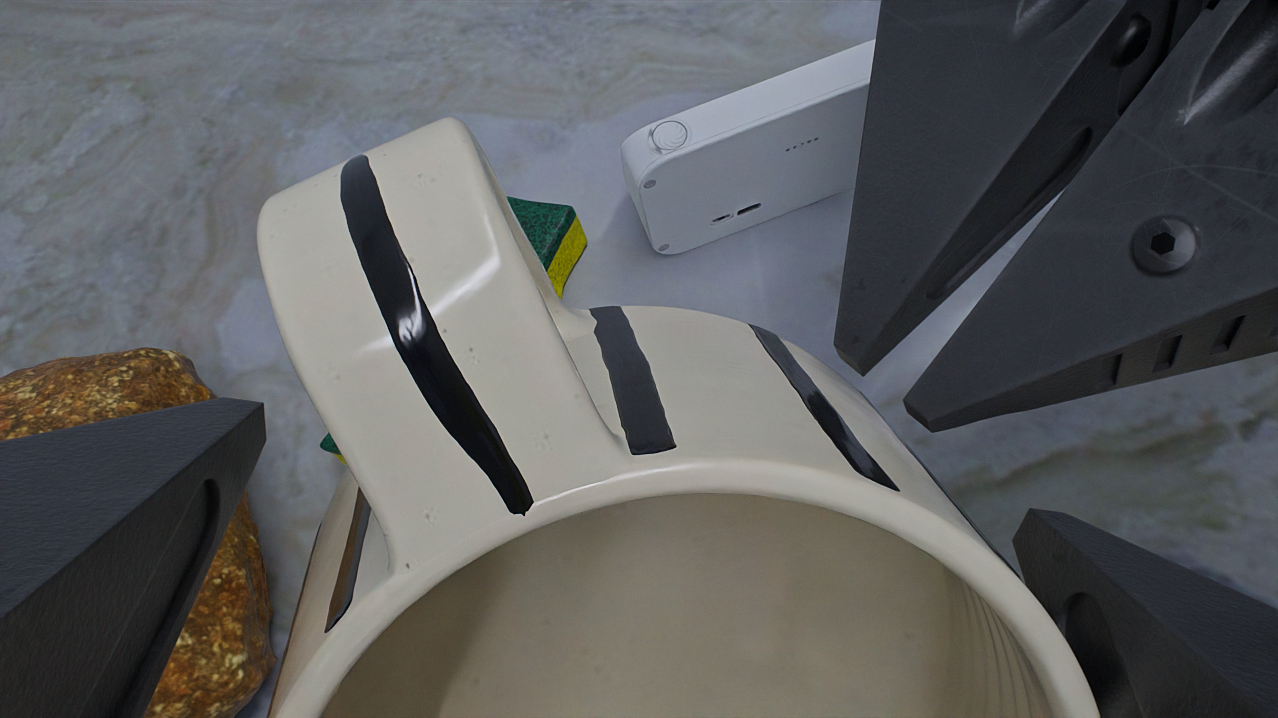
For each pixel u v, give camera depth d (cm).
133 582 7.0
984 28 10.9
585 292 35.5
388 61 41.3
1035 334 10.3
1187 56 9.6
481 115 39.4
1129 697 8.2
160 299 38.1
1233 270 9.3
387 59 41.3
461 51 40.9
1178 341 10.0
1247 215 9.2
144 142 41.4
